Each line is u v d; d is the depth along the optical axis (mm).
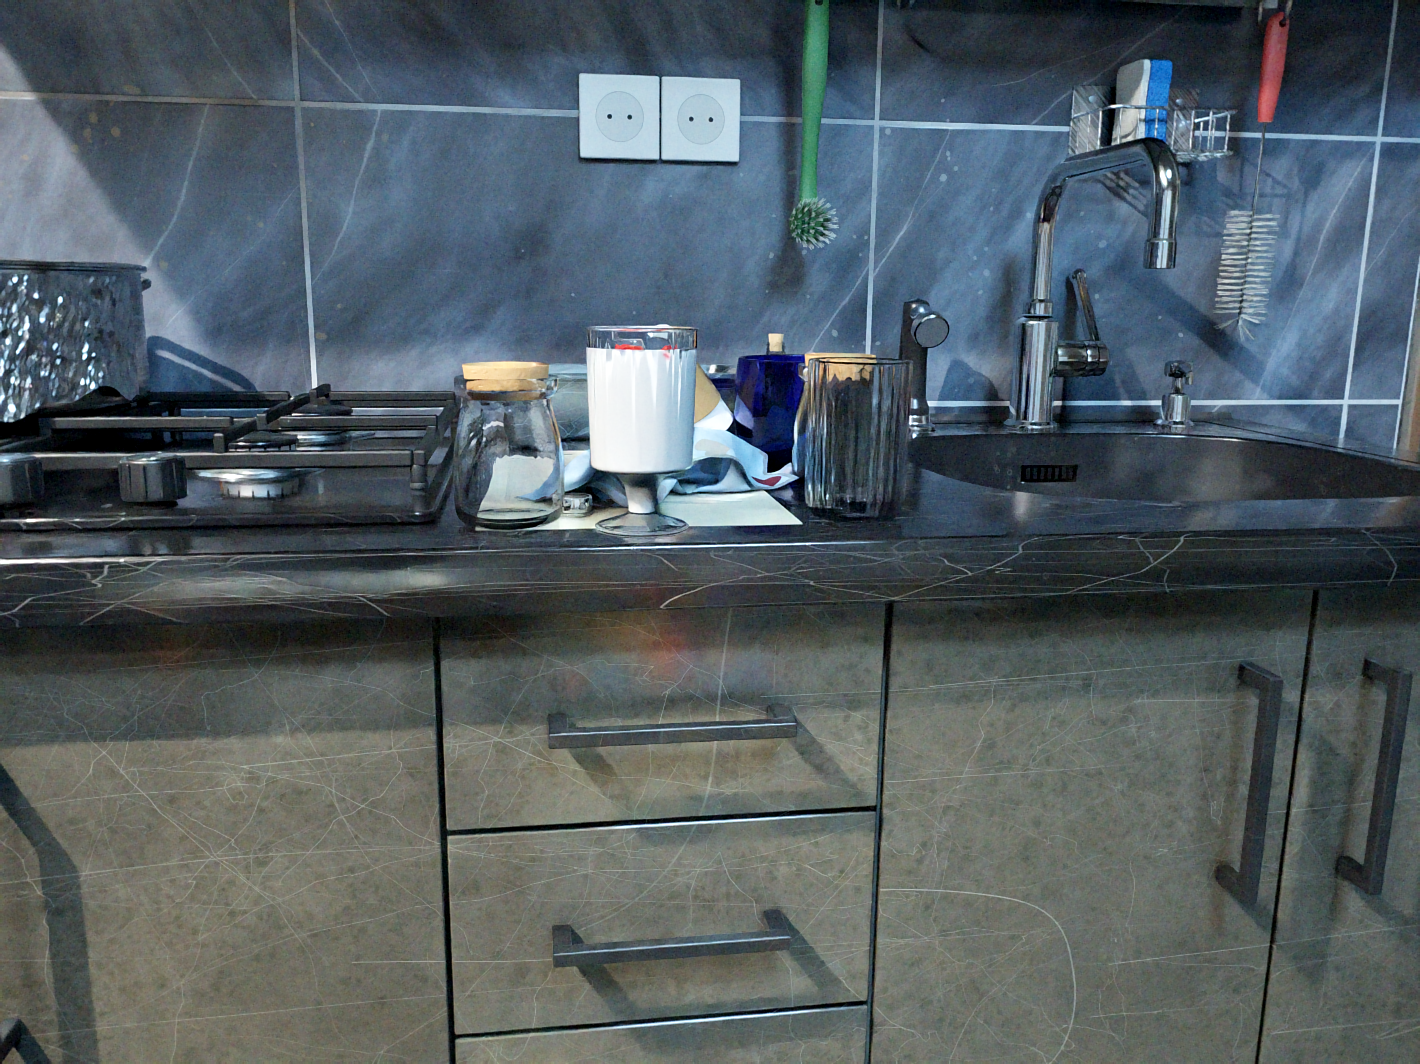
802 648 718
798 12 1207
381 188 1182
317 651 673
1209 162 1306
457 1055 741
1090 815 773
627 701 708
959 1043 796
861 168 1250
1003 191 1278
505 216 1205
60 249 1149
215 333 1187
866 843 753
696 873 739
